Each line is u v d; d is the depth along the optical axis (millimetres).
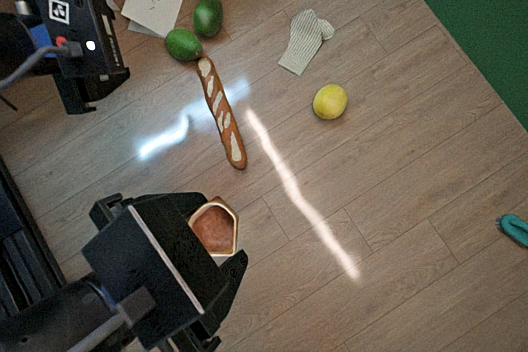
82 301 164
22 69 204
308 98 547
